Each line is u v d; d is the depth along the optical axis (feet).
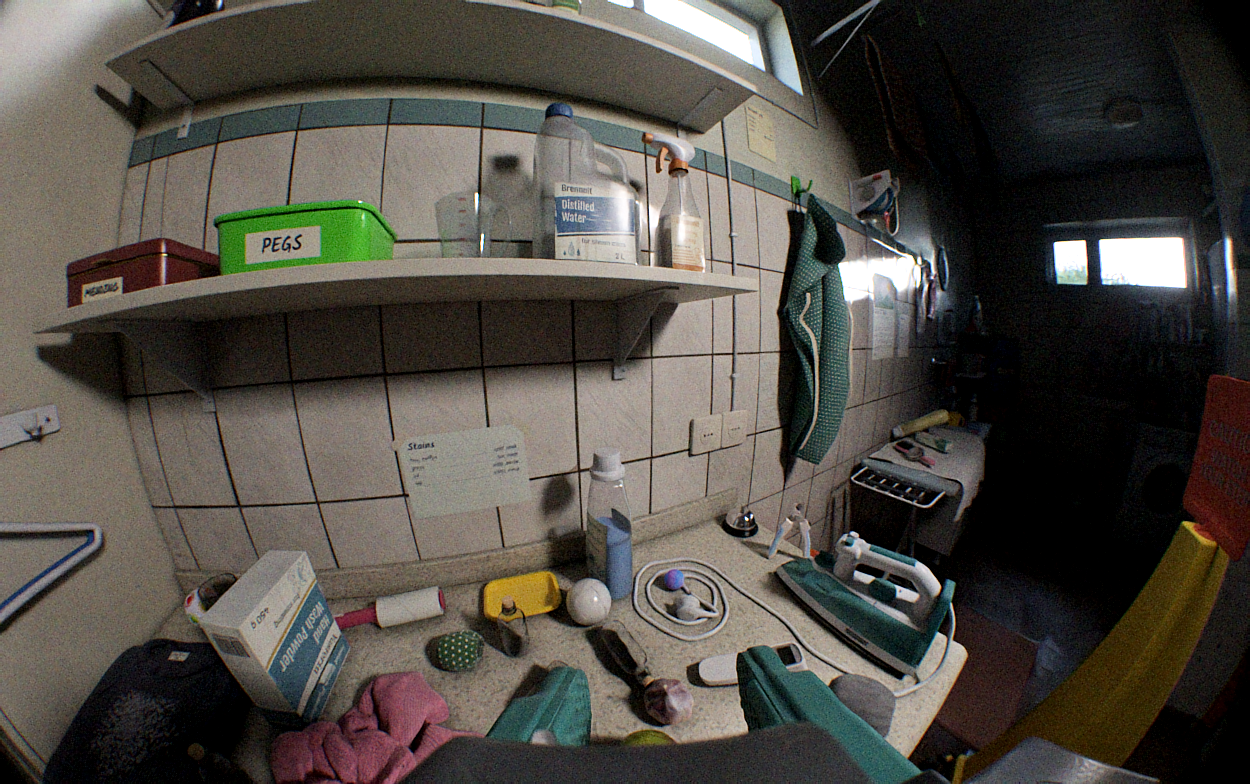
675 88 1.461
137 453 0.812
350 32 0.802
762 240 2.204
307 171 1.091
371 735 0.595
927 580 0.853
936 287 4.107
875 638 0.979
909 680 0.740
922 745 1.436
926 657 0.802
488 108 1.381
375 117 1.173
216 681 0.524
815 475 2.891
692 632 1.268
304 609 0.837
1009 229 4.818
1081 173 2.526
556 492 1.810
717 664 1.015
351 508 1.374
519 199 1.526
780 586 1.482
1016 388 4.893
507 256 1.548
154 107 0.567
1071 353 3.727
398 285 0.934
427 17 0.856
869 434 3.330
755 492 2.512
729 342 2.173
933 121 2.708
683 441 2.118
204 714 0.380
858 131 2.727
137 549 0.675
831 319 2.181
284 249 0.753
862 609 1.161
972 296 5.724
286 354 1.182
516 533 1.746
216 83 0.686
